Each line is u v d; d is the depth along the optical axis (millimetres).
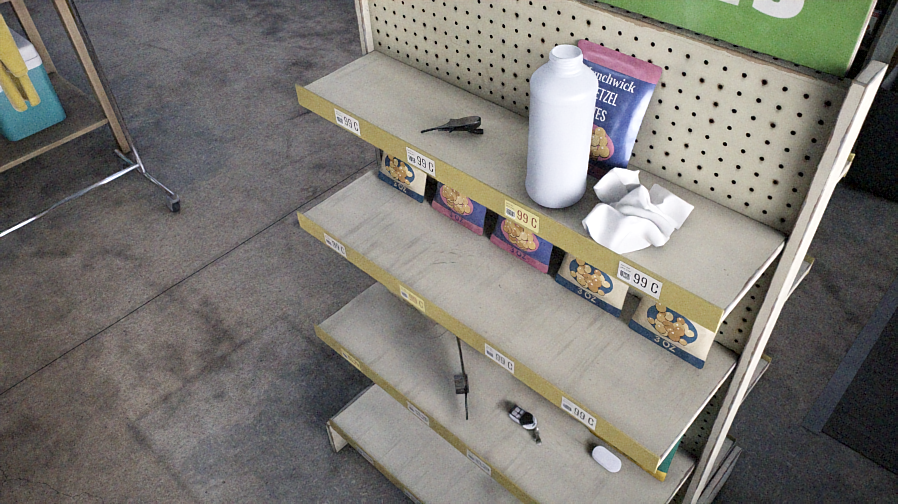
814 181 837
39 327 2324
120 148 3028
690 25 866
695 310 845
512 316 1178
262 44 3734
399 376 1487
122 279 2474
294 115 3211
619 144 973
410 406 1438
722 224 941
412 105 1189
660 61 916
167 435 2003
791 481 1828
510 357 1101
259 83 3435
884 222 2532
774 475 1842
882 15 2313
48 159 3032
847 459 1866
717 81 875
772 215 924
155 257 2551
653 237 905
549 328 1156
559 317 1172
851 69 2747
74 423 2045
